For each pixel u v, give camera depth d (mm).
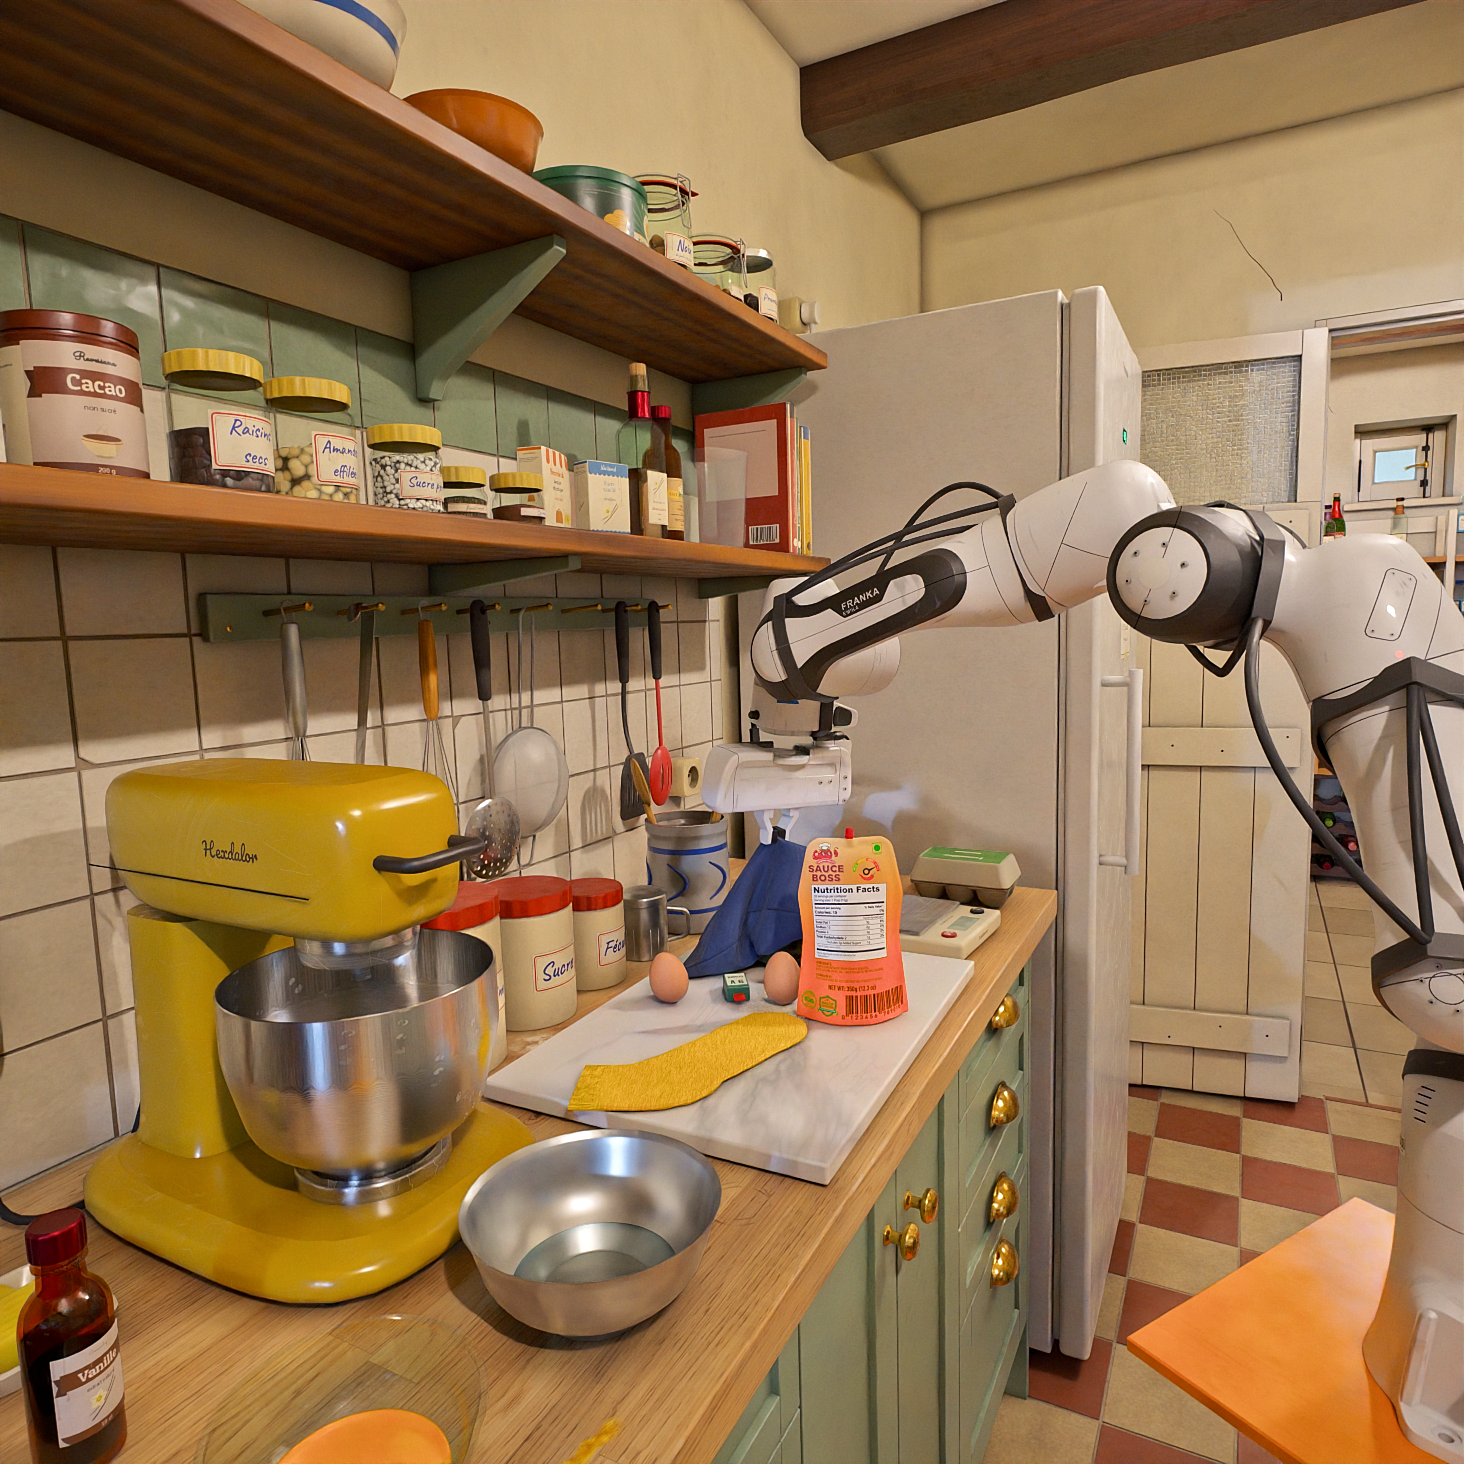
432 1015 673
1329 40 2038
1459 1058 675
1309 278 2421
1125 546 741
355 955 694
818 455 1737
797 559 1548
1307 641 702
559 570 1091
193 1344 616
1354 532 4709
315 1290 634
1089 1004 1623
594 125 1451
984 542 882
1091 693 1565
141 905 809
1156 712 2611
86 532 711
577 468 1216
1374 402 4624
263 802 677
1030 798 1629
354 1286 638
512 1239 664
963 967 1176
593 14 1441
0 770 782
